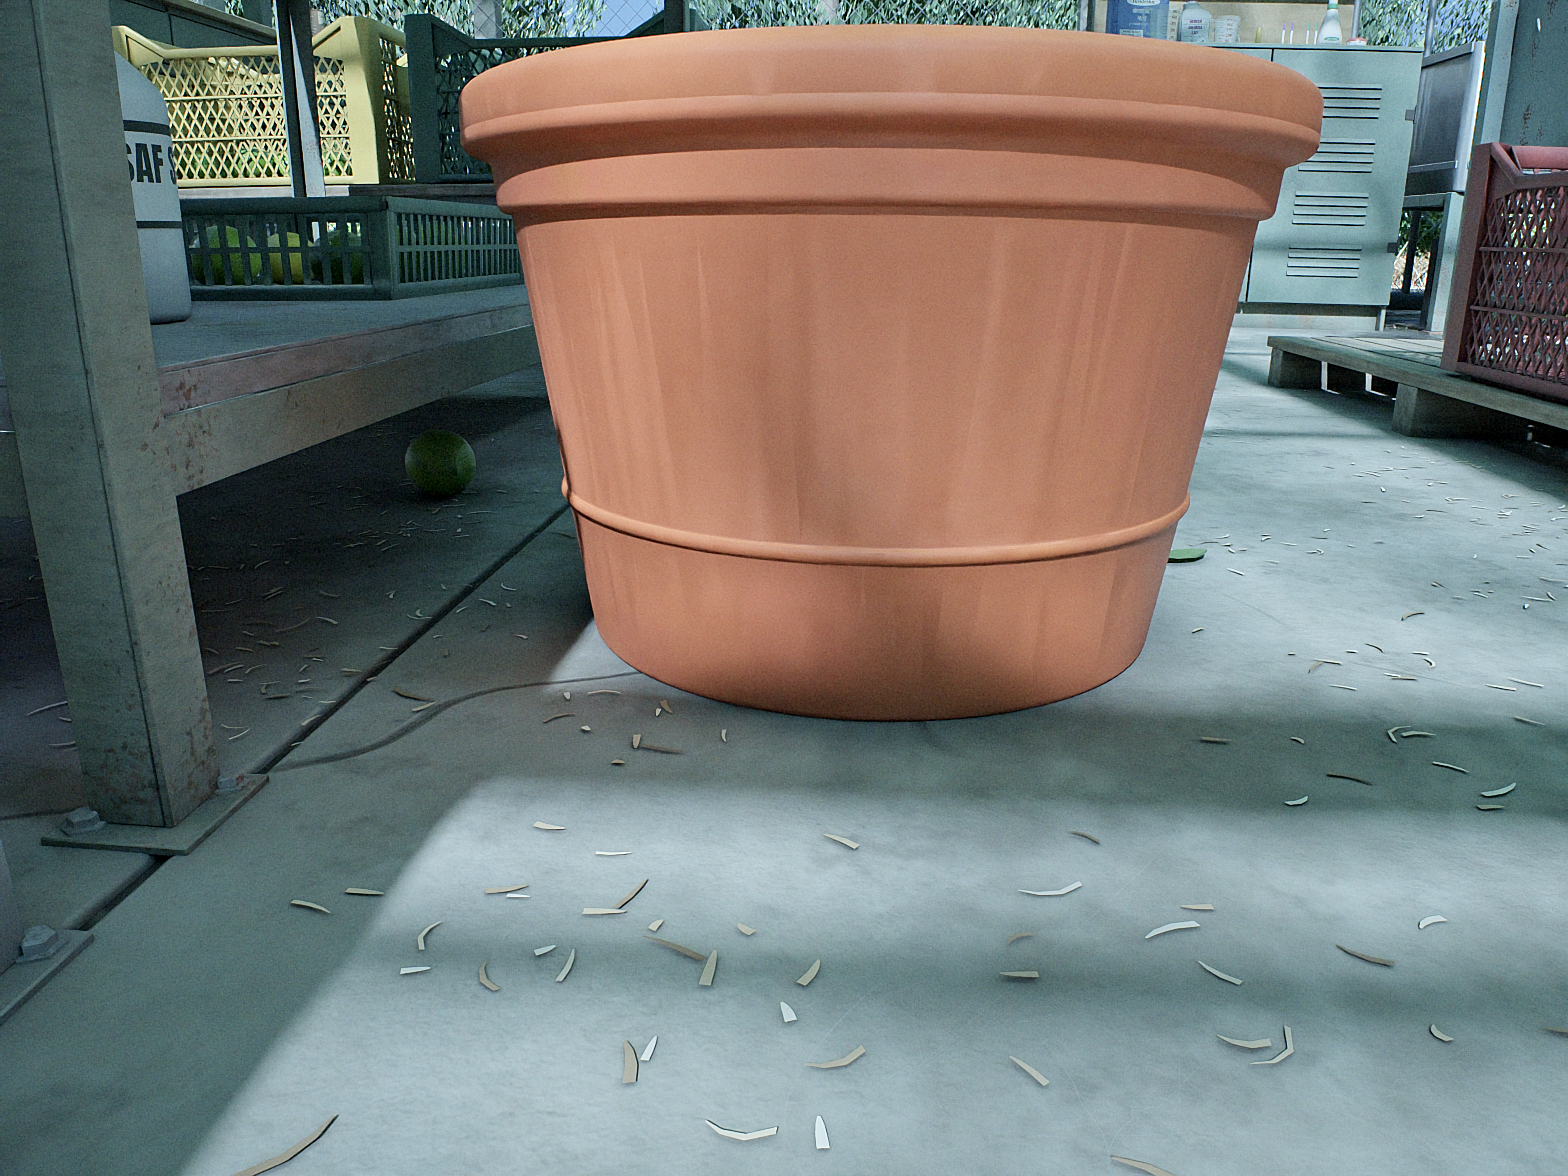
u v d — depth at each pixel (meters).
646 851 0.471
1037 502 0.555
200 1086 0.333
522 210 0.587
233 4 6.632
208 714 0.500
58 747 0.559
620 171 0.509
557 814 0.500
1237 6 3.758
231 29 2.968
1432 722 0.599
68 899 0.428
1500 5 2.152
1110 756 0.560
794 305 0.507
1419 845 0.475
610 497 0.618
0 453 0.435
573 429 0.631
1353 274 3.453
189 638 0.484
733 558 0.576
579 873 0.454
